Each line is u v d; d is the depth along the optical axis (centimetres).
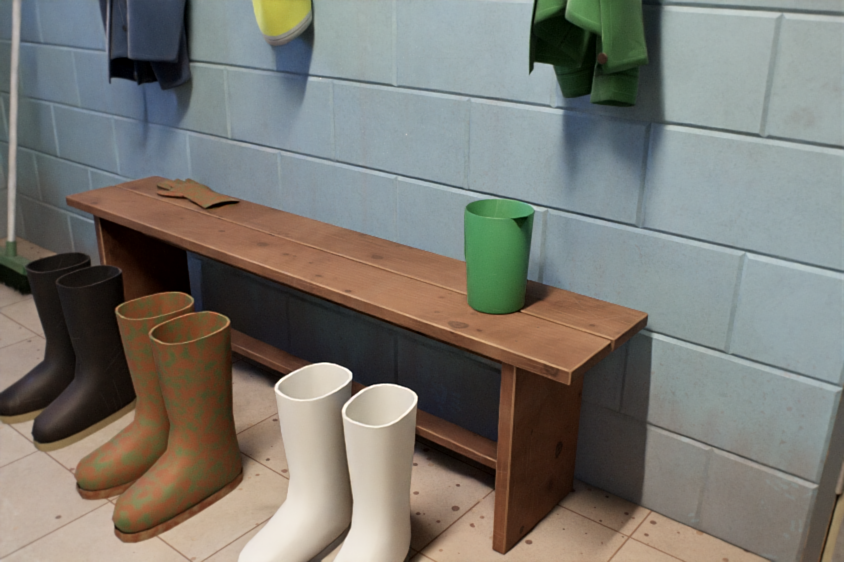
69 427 186.0
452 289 161.5
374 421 146.3
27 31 274.1
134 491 158.2
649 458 163.1
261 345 210.1
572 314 150.2
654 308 152.6
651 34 137.5
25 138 297.8
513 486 149.6
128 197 221.0
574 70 141.4
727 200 137.6
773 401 142.6
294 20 179.5
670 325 151.4
